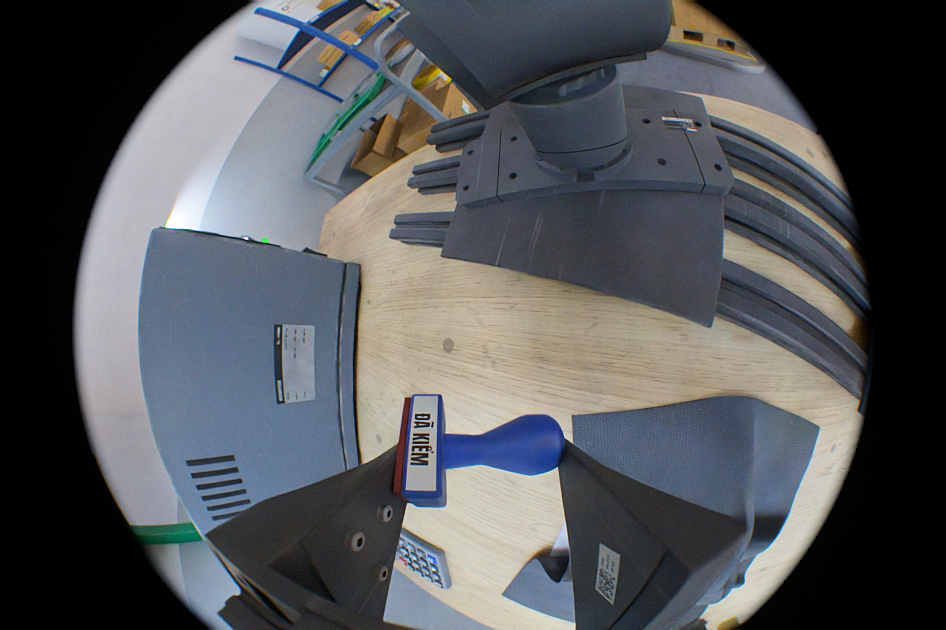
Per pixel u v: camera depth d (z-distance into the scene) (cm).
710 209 7.3
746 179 6.5
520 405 17.7
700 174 6.7
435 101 76.3
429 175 20.3
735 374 8.7
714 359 9.8
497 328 19.1
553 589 13.5
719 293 7.9
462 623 18.2
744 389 8.1
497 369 19.0
